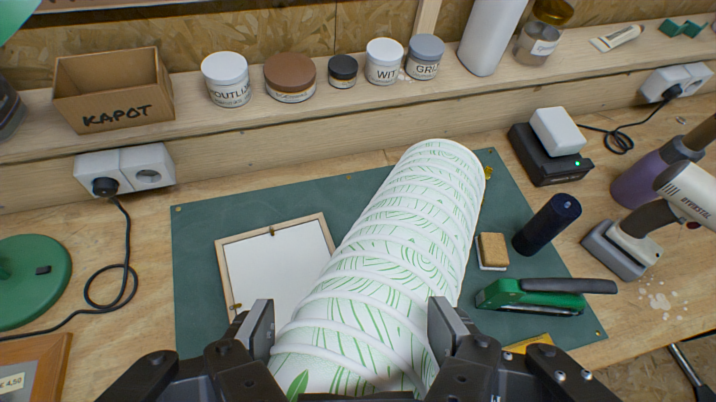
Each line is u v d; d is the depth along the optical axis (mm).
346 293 169
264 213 736
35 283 612
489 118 870
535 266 725
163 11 609
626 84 910
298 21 688
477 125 880
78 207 715
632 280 732
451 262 214
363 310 163
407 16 744
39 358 563
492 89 770
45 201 695
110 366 579
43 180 652
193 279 656
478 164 314
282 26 688
